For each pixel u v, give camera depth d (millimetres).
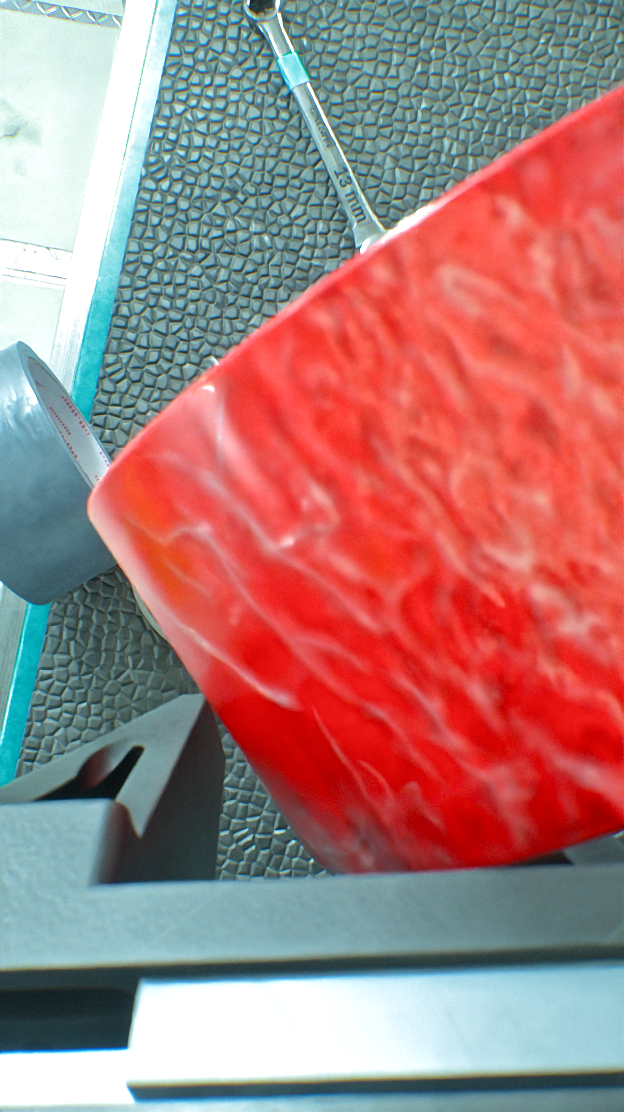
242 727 104
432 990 67
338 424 76
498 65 448
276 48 443
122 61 489
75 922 72
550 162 71
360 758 88
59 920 72
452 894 71
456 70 447
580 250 71
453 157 444
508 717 78
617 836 419
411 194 443
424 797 85
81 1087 69
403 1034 65
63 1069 70
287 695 91
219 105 447
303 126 446
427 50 448
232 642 93
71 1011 76
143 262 441
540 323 71
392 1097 60
